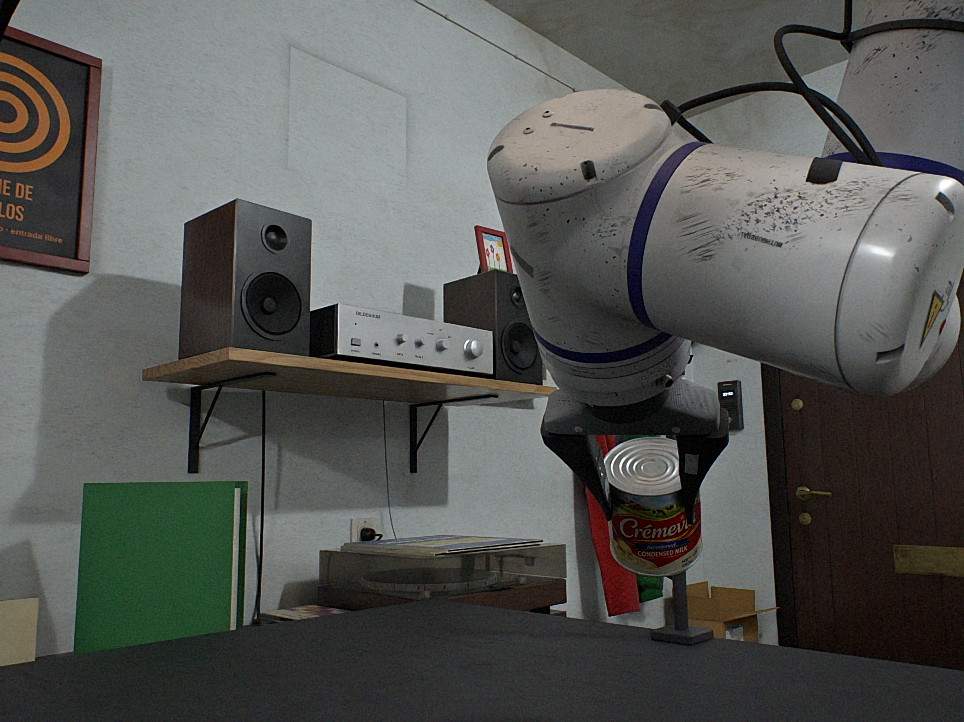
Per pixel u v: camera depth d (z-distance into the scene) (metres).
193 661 0.928
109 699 0.767
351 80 2.046
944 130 0.433
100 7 1.591
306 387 1.670
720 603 2.912
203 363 1.352
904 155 0.436
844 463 2.724
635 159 0.384
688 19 2.589
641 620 2.717
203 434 1.649
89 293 1.515
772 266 0.337
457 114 2.325
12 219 1.424
